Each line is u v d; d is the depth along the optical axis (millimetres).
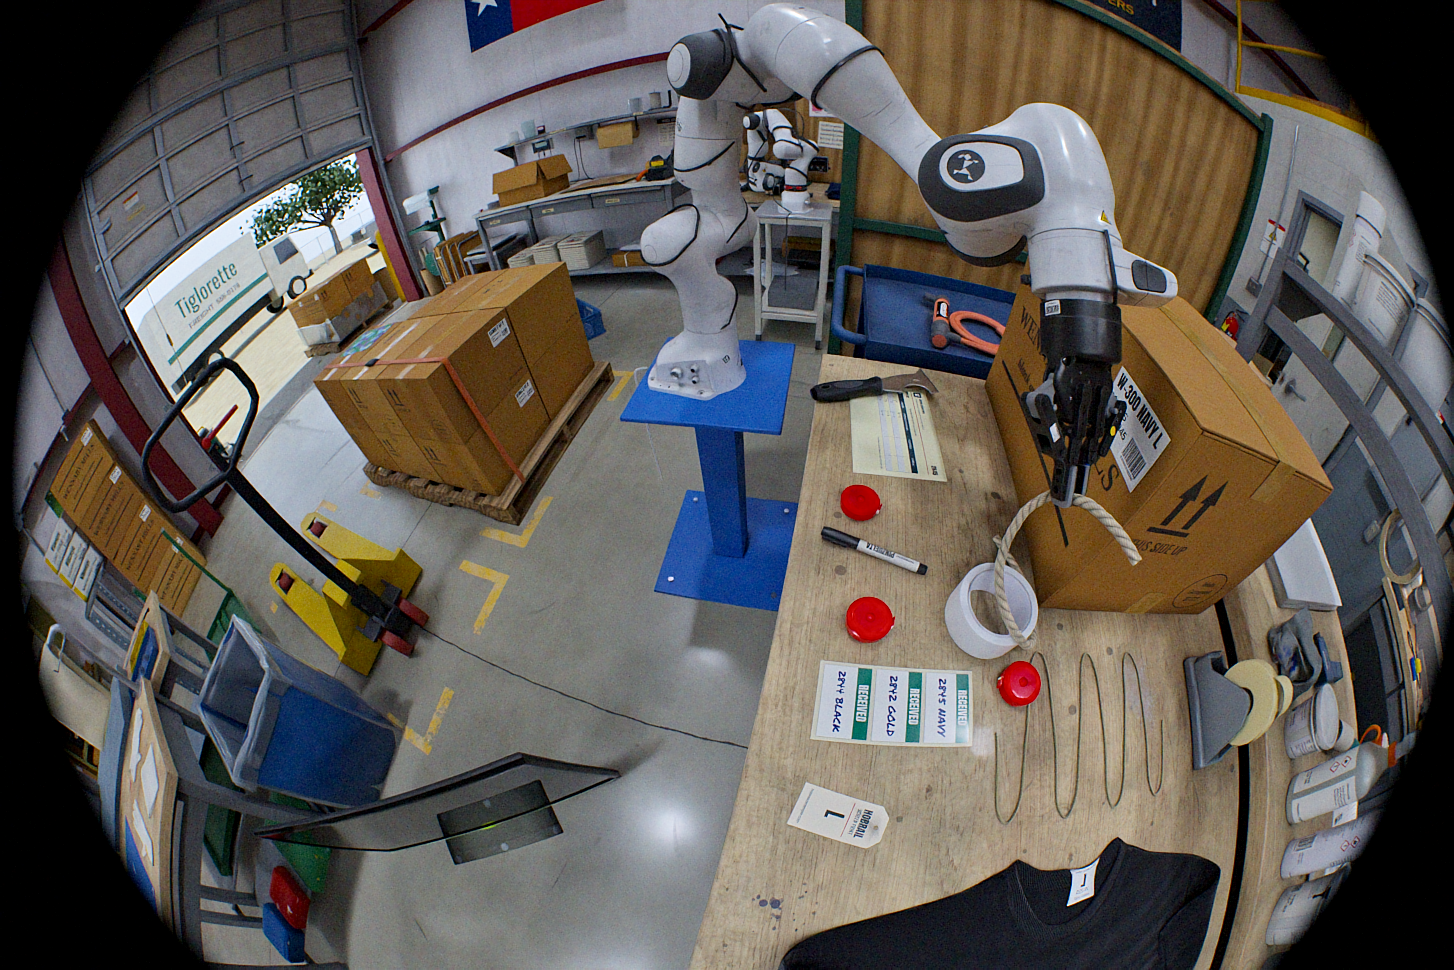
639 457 1811
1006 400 591
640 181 2281
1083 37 341
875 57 259
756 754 341
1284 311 229
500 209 2463
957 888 225
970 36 485
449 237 3428
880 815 290
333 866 538
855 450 594
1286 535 194
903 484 549
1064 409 264
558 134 2535
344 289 3053
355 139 1980
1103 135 532
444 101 2165
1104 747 282
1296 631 191
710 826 887
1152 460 244
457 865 712
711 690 1160
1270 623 260
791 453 1789
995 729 329
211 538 1509
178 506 319
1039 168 203
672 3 1592
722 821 896
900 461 577
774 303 2236
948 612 412
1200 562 278
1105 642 365
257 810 308
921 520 509
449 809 551
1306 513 160
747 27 292
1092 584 355
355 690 1055
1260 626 267
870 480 556
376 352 1289
